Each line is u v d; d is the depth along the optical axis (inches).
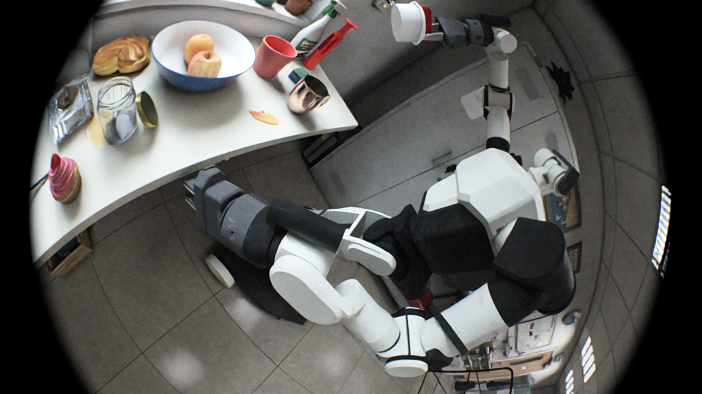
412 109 41.84
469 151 39.07
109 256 16.75
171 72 6.68
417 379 72.97
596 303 29.88
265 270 38.83
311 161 65.59
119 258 18.73
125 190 5.95
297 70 19.54
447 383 95.57
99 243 15.17
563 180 8.55
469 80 31.73
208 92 11.60
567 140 23.03
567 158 24.51
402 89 56.74
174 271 28.35
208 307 31.41
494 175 11.51
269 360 35.98
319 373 43.28
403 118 43.97
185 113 9.86
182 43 8.51
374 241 21.51
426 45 40.88
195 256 33.14
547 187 30.33
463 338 8.80
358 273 68.96
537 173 11.06
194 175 37.45
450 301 81.73
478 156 15.95
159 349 18.88
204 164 11.15
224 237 8.84
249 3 11.22
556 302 5.98
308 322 48.17
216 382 24.44
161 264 26.46
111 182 5.15
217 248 37.73
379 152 51.19
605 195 25.39
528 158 31.21
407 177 50.15
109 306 13.38
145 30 5.18
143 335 17.45
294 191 60.01
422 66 49.64
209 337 28.67
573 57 16.17
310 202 63.46
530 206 9.15
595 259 32.86
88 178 3.66
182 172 9.68
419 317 12.88
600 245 30.47
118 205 5.79
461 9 24.17
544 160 10.73
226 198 9.23
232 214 8.81
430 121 40.96
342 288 11.61
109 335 10.63
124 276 18.67
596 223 30.95
